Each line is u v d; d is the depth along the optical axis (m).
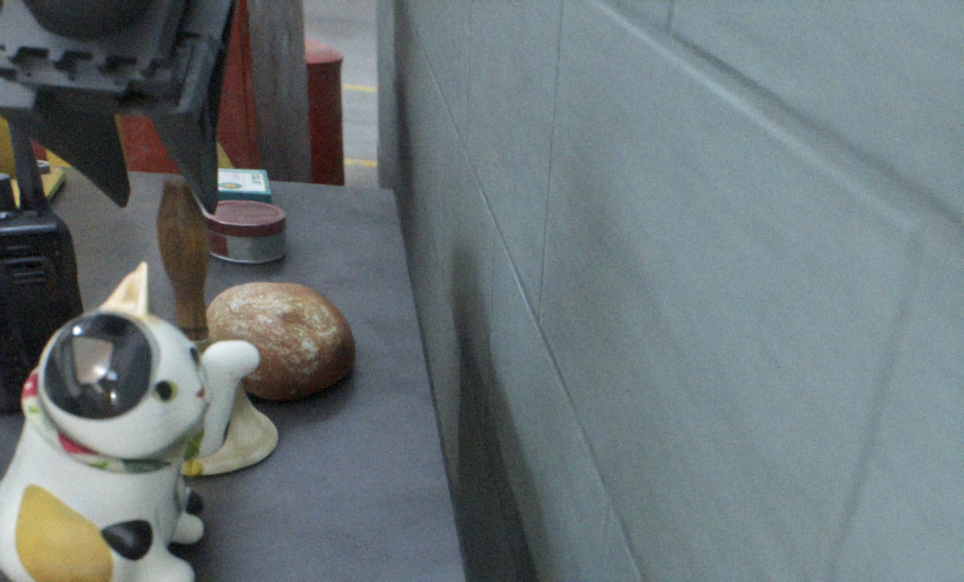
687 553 0.412
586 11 0.540
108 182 0.525
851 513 0.276
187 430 0.456
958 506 0.227
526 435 0.770
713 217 0.369
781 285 0.314
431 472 0.626
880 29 0.252
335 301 0.821
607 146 0.509
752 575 0.346
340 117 2.607
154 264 0.825
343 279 0.862
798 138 0.299
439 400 1.472
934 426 0.235
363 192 1.070
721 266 0.363
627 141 0.474
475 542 1.112
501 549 0.921
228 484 0.581
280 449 0.621
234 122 1.633
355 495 0.592
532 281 0.722
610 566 0.535
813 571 0.300
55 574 0.454
